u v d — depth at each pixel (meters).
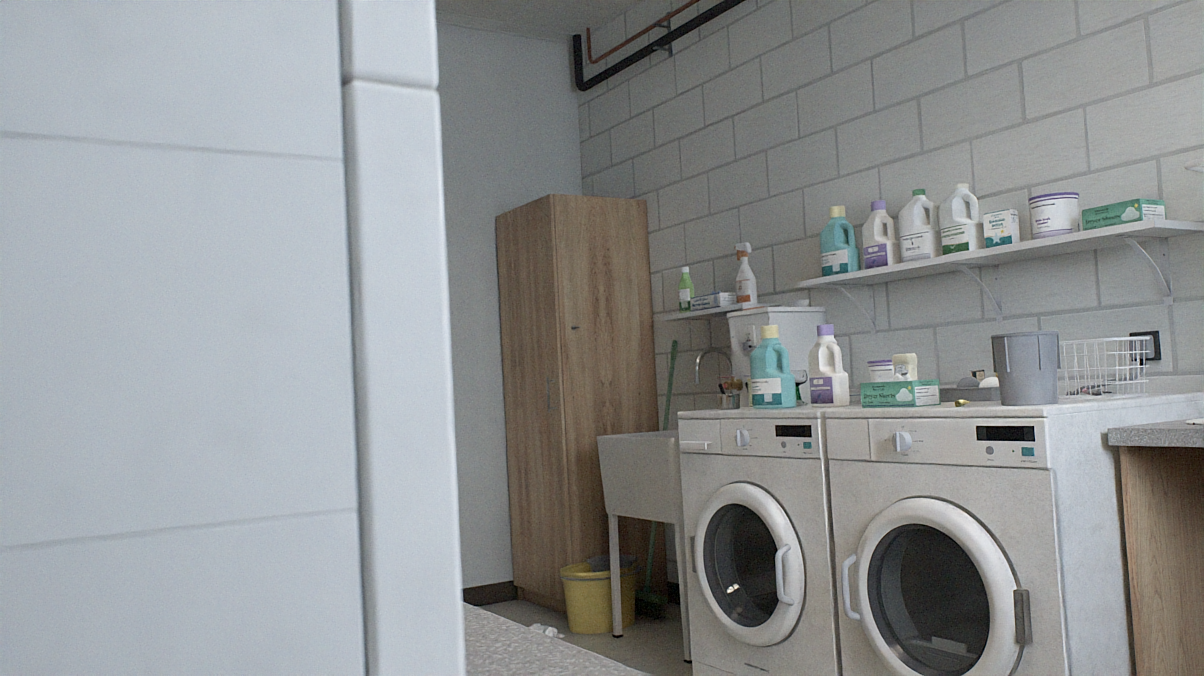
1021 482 2.215
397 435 0.284
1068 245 2.784
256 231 0.267
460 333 5.001
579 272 4.674
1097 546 2.224
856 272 3.366
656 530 4.802
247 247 0.266
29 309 0.238
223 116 0.265
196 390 0.256
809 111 3.919
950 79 3.337
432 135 0.297
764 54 4.142
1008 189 3.155
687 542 3.305
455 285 5.006
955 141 3.326
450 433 0.293
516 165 5.241
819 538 2.769
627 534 4.712
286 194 0.272
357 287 0.282
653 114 4.850
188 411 0.255
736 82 4.300
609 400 4.712
